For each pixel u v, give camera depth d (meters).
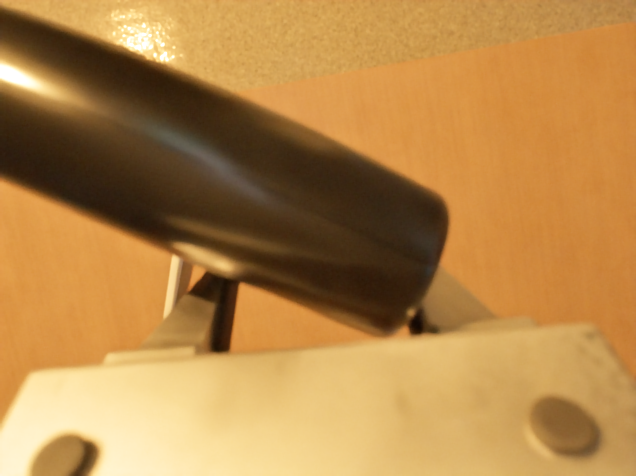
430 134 0.423
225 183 0.064
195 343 0.086
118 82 0.066
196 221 0.066
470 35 1.113
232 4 1.108
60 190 0.070
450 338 0.055
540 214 0.431
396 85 0.418
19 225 0.436
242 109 0.069
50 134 0.065
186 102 0.066
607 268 0.437
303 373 0.053
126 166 0.064
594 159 0.425
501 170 0.426
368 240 0.068
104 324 0.447
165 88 0.067
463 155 0.425
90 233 0.436
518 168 0.426
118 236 0.436
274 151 0.066
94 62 0.067
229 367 0.055
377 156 0.426
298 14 1.110
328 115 0.422
